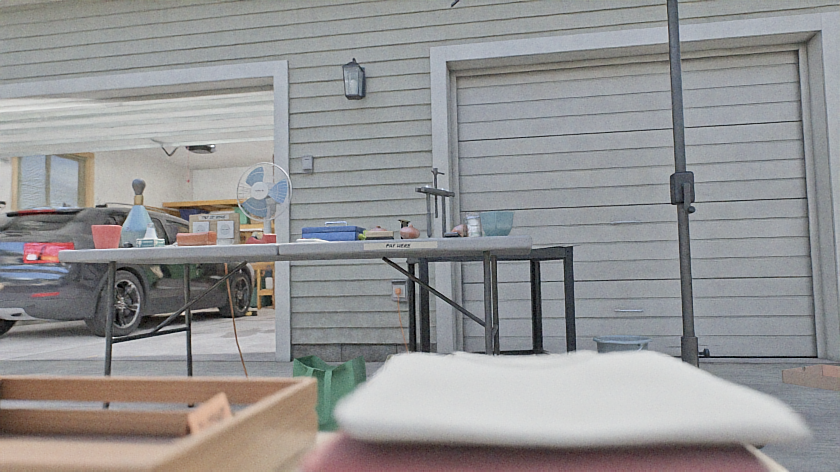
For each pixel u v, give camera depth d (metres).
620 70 4.307
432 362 0.581
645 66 4.278
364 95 4.367
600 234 4.264
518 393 0.442
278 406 0.549
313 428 0.637
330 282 4.361
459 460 0.347
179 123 6.296
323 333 4.345
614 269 4.234
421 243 2.058
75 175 9.888
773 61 4.132
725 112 4.167
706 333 4.104
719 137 4.164
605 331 4.220
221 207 13.108
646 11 4.084
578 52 4.152
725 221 4.130
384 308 4.270
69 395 0.695
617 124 4.288
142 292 6.955
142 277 6.953
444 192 2.626
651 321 4.171
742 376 3.379
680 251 2.256
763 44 4.079
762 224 4.083
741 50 4.124
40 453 0.619
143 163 11.601
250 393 0.657
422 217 4.271
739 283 4.087
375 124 4.372
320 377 2.330
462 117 4.487
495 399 0.415
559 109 4.366
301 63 4.491
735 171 4.133
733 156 4.141
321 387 2.323
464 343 4.386
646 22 4.082
